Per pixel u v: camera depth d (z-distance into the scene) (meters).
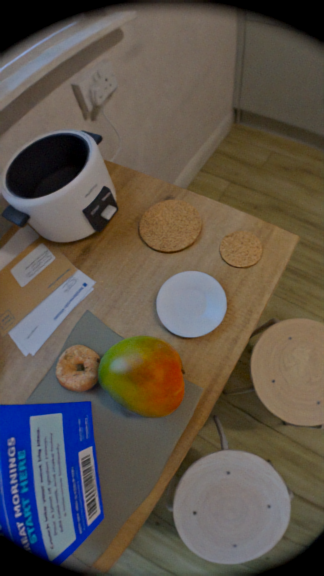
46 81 0.582
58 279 0.594
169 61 0.918
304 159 1.591
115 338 0.528
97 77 0.668
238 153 1.665
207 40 1.034
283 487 0.625
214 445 1.072
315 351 0.745
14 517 0.218
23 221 0.502
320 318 1.215
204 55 1.081
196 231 0.592
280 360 0.748
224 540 0.591
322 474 0.972
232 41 1.208
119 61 0.732
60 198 0.480
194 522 0.618
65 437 0.366
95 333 0.537
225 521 0.610
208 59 1.125
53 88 0.609
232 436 1.077
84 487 0.376
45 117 0.638
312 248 1.354
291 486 0.973
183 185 1.551
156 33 0.780
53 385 0.507
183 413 0.461
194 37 0.952
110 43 0.665
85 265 0.605
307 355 0.744
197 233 0.590
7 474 0.234
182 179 1.499
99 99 0.691
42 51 0.526
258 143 1.683
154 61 0.855
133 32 0.703
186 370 0.492
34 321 0.564
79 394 0.495
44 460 0.301
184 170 1.493
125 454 0.447
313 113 1.376
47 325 0.557
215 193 1.560
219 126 1.609
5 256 0.642
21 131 0.602
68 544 0.284
